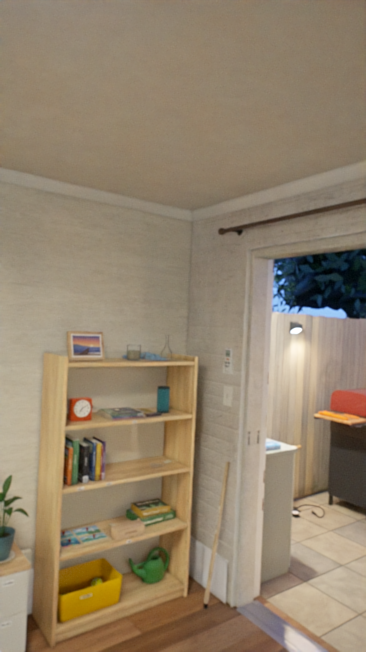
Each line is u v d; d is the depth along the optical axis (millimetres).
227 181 2424
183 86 1481
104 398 2778
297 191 2398
